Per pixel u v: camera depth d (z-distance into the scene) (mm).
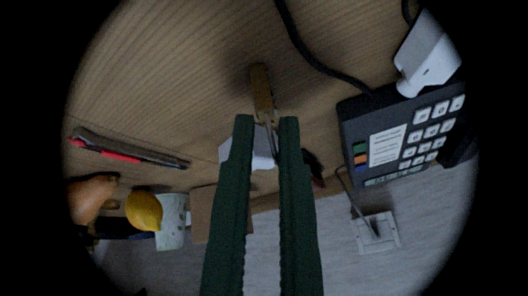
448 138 239
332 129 236
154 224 283
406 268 374
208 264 64
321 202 517
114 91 117
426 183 405
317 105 181
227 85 136
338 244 464
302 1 90
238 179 84
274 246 546
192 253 693
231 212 75
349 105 174
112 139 166
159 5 77
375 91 168
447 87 143
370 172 272
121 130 157
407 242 390
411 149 219
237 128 102
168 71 114
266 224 579
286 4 90
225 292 59
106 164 209
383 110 162
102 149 166
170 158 220
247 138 99
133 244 915
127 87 117
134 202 276
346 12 98
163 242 333
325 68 133
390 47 126
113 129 153
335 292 431
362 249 397
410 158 249
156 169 251
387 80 162
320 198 498
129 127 156
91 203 215
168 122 162
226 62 117
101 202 227
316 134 241
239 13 90
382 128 185
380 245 382
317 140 260
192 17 87
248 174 89
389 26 109
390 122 178
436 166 403
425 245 369
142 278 808
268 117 108
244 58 117
